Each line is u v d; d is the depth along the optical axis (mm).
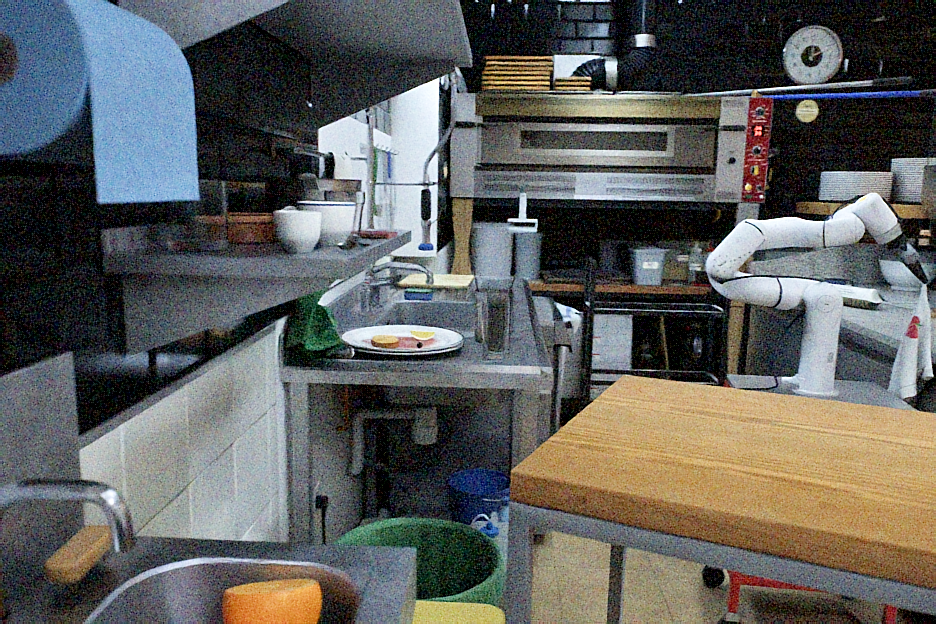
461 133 3732
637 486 784
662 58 4584
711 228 4740
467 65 1890
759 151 3644
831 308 2113
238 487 1438
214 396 1304
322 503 2013
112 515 629
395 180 3277
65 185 844
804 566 702
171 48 751
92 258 908
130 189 654
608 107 3674
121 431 986
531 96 3685
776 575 714
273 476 1663
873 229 2109
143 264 918
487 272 4039
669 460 862
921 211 3270
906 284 3459
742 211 3748
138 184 669
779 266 3681
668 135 3697
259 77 1506
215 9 938
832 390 2180
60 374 823
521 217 3768
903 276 3439
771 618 2326
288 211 1009
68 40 581
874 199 2079
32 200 786
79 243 875
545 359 1788
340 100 1886
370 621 717
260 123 1511
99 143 602
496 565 1474
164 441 1113
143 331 983
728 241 2147
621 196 3745
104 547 804
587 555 2707
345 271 915
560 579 2536
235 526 1429
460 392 2176
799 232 2137
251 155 1462
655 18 4225
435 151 2289
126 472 1001
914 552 660
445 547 1662
